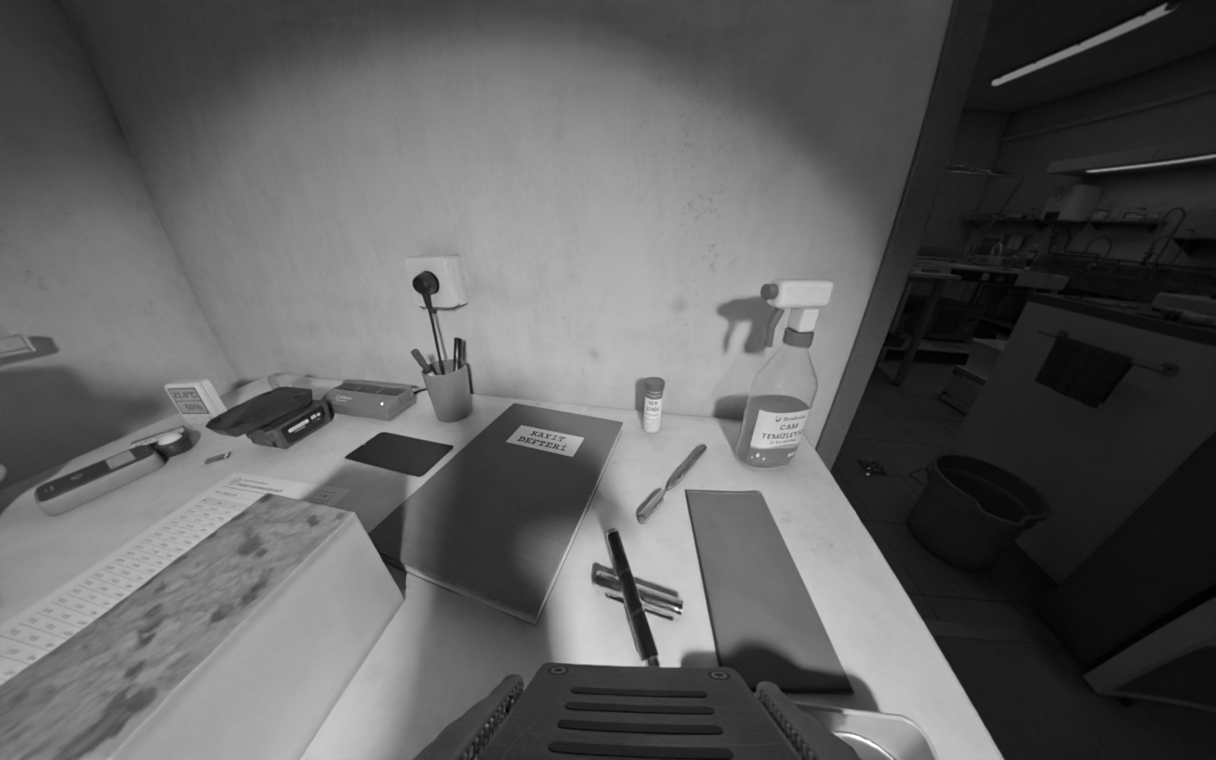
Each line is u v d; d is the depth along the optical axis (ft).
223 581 0.550
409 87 1.366
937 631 2.667
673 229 1.449
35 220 1.428
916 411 6.326
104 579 0.834
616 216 1.468
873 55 1.049
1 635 0.679
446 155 1.475
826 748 0.223
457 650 0.765
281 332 2.187
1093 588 2.289
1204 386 2.062
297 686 0.570
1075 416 2.974
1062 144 10.731
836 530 1.094
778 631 0.801
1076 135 10.224
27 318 1.437
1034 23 7.076
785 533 1.090
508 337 1.859
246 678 0.486
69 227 1.550
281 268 1.939
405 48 1.297
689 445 1.557
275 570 0.580
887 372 8.172
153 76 1.512
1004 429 3.748
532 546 0.987
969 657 2.454
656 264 1.531
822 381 1.634
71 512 1.049
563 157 1.396
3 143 1.312
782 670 0.720
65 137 1.484
